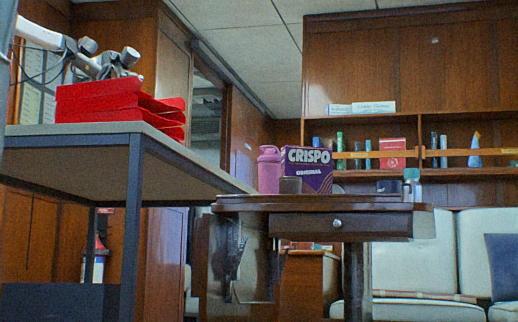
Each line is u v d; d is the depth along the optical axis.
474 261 3.508
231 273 2.299
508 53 3.805
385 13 4.001
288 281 3.253
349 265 2.483
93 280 3.578
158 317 3.808
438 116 3.712
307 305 3.213
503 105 3.761
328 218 2.077
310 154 2.322
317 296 3.209
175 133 2.404
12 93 3.429
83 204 3.243
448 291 3.511
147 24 3.907
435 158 3.640
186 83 4.311
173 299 4.024
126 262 1.852
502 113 3.632
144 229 3.687
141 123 1.904
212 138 6.572
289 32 4.413
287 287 3.249
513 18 3.833
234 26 4.310
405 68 3.921
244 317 2.512
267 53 4.773
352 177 3.731
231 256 2.315
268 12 4.088
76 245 3.765
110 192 3.063
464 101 3.812
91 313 2.276
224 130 5.192
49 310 2.310
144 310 3.622
